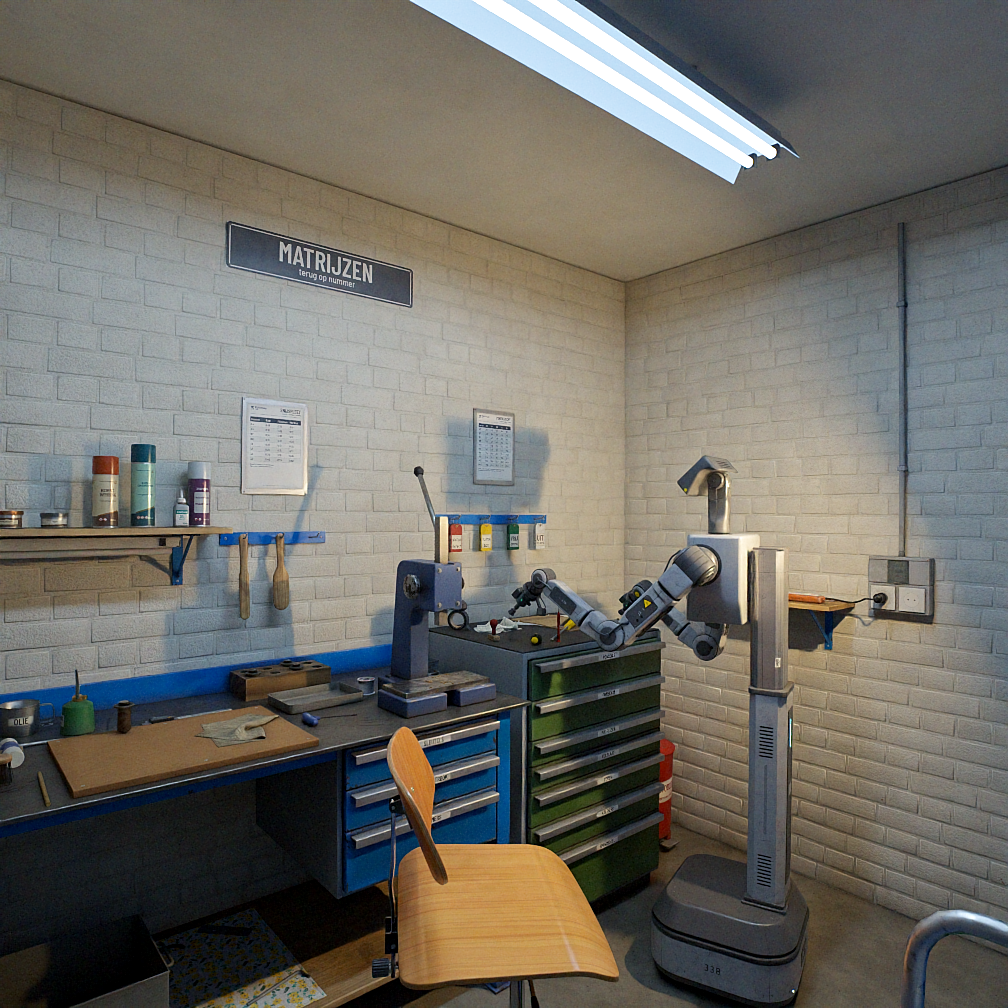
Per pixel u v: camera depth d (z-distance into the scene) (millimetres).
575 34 1494
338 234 2449
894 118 1973
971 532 2307
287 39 1662
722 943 1989
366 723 1855
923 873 2403
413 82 1837
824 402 2694
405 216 2626
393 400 2598
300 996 1744
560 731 2308
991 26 1579
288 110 1966
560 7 1374
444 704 1977
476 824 1997
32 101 1847
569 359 3204
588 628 2167
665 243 2941
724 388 3031
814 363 2726
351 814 1737
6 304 1815
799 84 1825
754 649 2107
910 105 1907
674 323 3235
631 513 3426
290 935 2004
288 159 2246
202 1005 1702
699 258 3111
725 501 2188
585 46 1533
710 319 3086
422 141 2136
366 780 1765
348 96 1900
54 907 1881
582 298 3261
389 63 1756
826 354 2688
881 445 2530
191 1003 1708
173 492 2093
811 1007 1989
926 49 1669
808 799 2725
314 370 2392
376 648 2515
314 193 2387
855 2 1519
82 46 1676
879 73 1769
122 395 1999
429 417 2702
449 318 2764
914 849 2425
